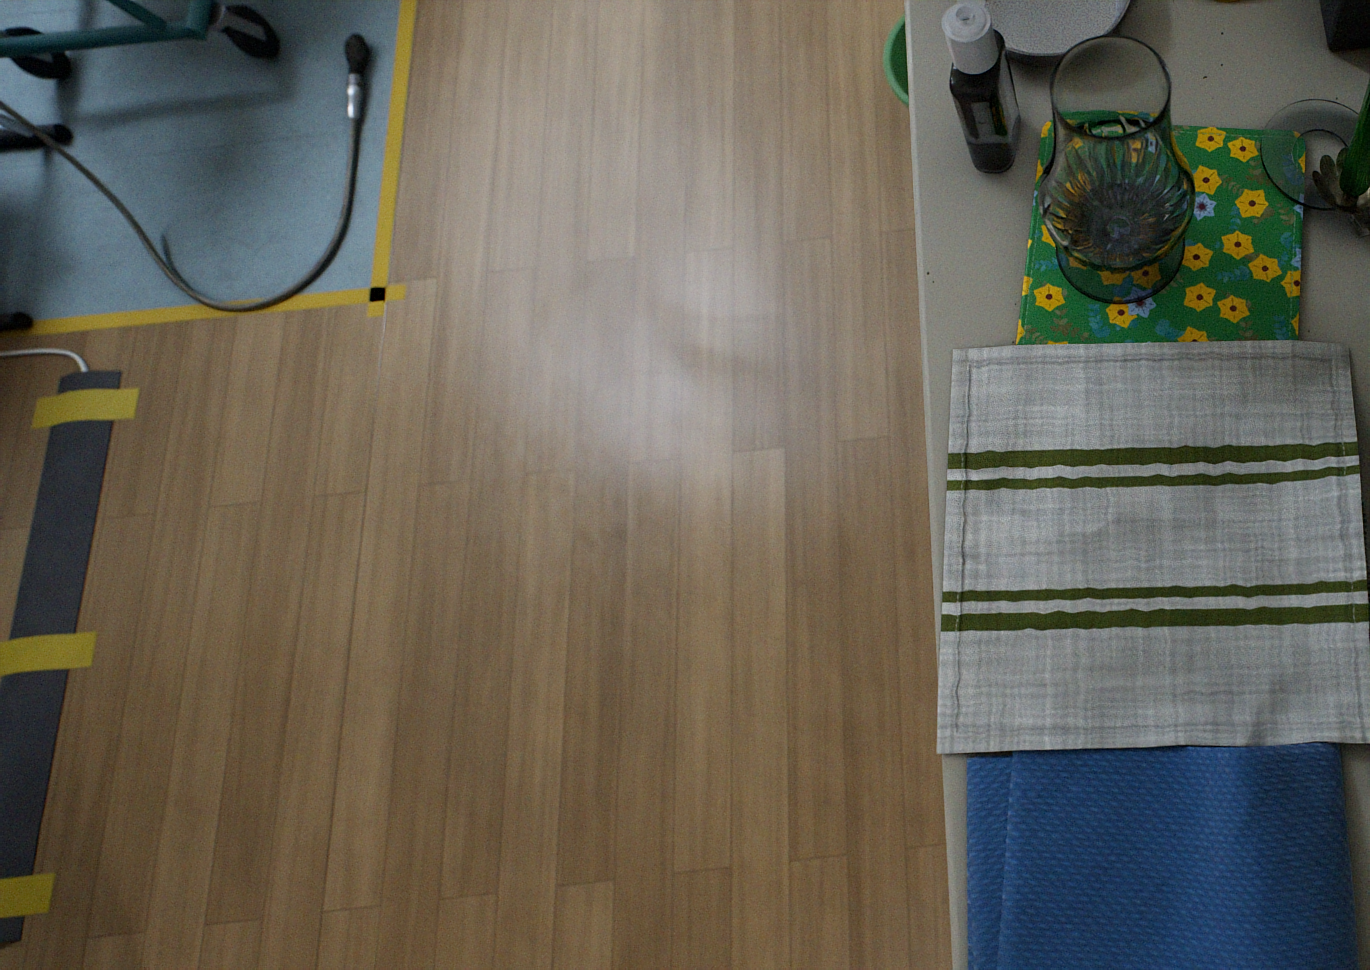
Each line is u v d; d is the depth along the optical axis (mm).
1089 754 378
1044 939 362
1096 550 403
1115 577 400
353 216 1273
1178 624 394
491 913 1052
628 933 1044
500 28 1347
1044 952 360
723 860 1062
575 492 1172
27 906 1058
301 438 1195
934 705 1102
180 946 1047
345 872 1064
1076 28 469
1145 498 409
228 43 1347
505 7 1356
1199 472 410
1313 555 397
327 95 1322
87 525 1167
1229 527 405
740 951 1038
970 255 440
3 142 1295
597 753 1093
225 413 1205
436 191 1282
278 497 1176
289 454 1190
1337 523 392
